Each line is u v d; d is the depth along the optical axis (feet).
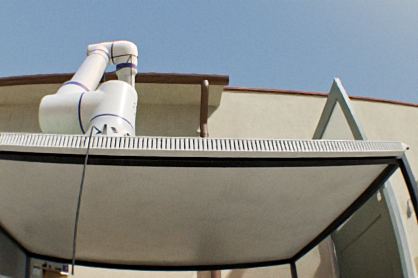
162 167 2.994
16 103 10.069
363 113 11.987
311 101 11.974
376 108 12.362
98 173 3.016
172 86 10.246
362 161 3.015
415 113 12.725
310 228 4.802
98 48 4.752
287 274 7.443
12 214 3.869
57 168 2.910
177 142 2.692
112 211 3.735
